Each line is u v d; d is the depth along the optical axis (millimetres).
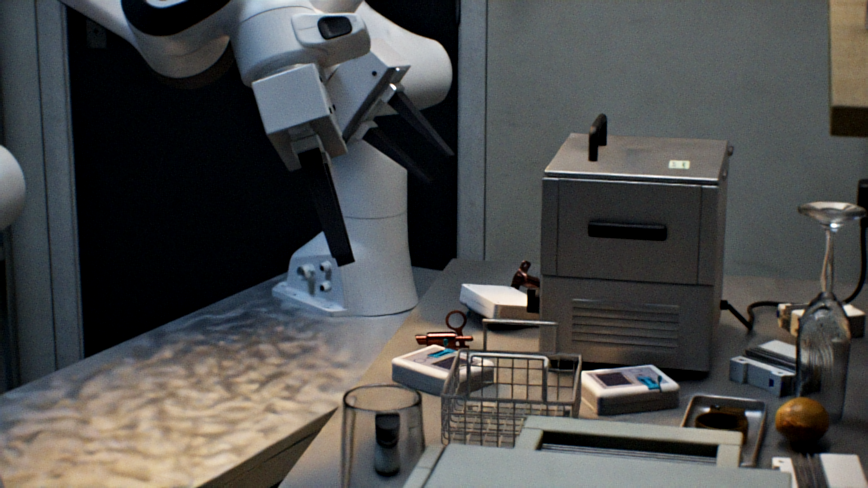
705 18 3183
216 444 2010
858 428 1667
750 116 3212
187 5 1648
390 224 2473
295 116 1608
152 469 1938
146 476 1919
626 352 1805
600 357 1812
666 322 1786
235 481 1958
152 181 3523
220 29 1694
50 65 3487
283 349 2339
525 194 3344
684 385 1783
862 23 1429
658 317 1785
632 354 1804
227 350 2335
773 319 1997
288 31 1651
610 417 1694
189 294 3571
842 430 1662
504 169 3340
